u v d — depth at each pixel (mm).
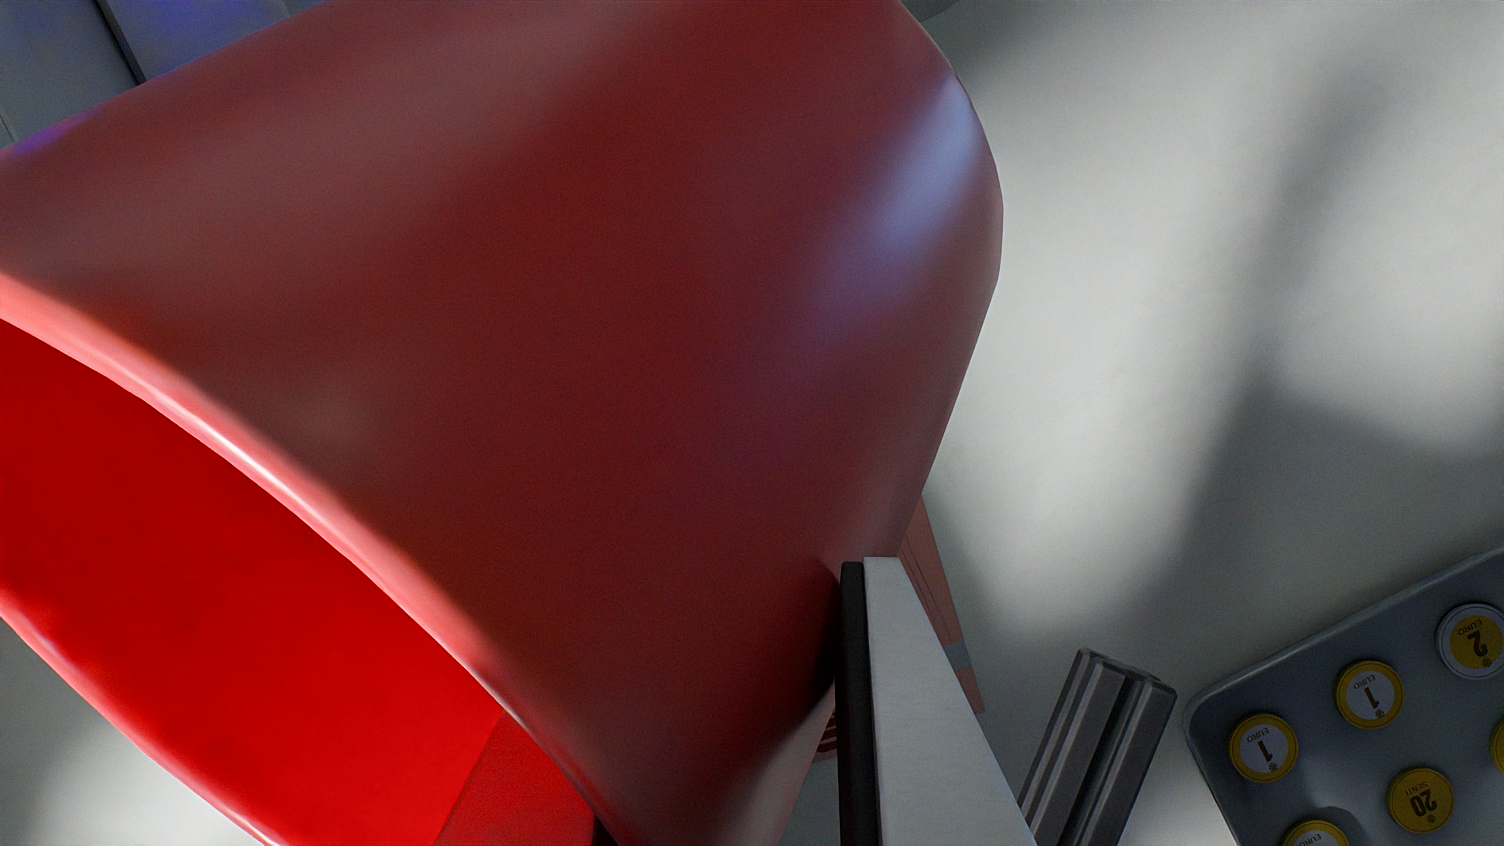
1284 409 509
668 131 137
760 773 130
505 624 107
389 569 104
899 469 153
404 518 105
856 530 144
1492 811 511
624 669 114
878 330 148
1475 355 509
